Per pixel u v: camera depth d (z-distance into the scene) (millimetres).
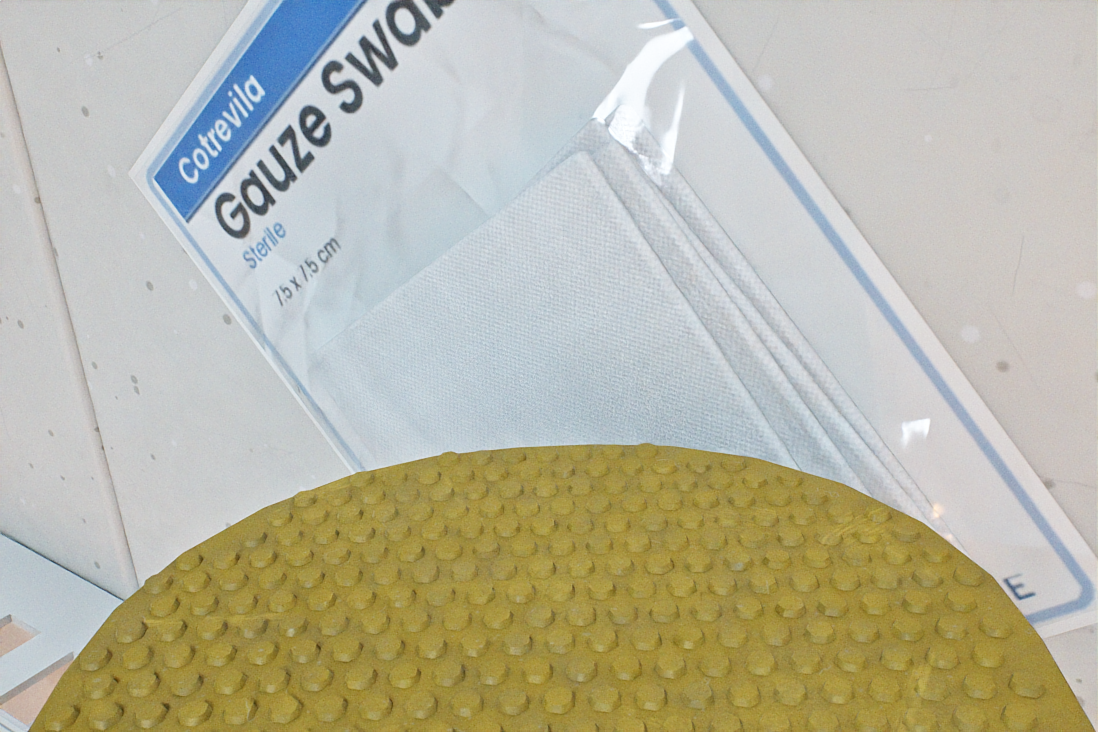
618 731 101
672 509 134
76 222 229
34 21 210
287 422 219
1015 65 125
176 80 196
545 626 116
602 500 136
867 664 108
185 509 251
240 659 114
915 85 132
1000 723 100
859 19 132
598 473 142
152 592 125
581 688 107
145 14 194
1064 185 128
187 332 224
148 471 253
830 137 140
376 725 104
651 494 138
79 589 284
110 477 267
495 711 105
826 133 140
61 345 251
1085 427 138
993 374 141
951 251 137
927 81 131
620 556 125
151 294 225
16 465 284
